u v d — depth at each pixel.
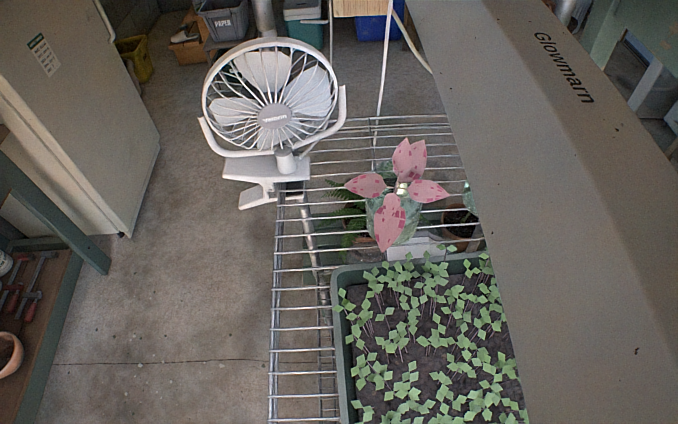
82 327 1.598
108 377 1.467
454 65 0.215
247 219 1.931
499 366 0.336
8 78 1.039
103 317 1.629
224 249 1.832
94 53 1.489
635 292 0.107
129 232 1.846
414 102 2.425
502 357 0.337
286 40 0.385
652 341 0.098
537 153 0.155
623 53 2.856
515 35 0.191
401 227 0.389
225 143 2.260
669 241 0.114
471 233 1.239
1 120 1.145
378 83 2.552
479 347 0.390
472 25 0.217
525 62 0.175
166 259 1.806
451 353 0.375
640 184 0.129
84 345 1.548
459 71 0.210
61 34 1.272
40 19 1.164
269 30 0.477
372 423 0.351
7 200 1.507
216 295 1.693
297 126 0.504
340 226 1.411
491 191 0.165
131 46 2.652
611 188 0.128
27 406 1.189
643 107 2.372
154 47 3.046
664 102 2.211
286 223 1.910
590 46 0.479
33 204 1.276
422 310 0.393
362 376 0.342
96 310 1.649
